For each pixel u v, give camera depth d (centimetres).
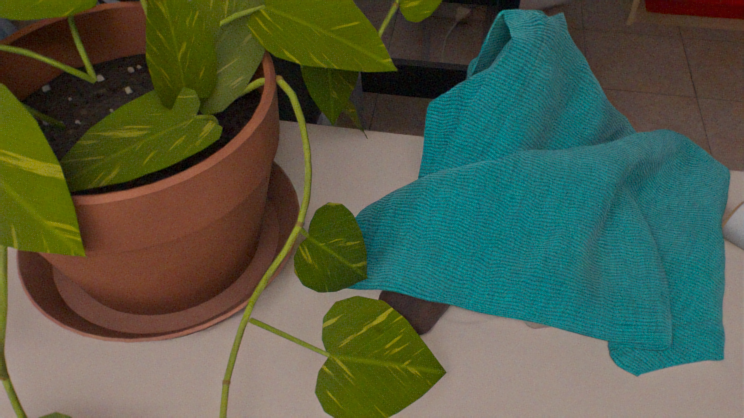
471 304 41.1
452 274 41.6
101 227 32.7
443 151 45.7
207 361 41.1
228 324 42.9
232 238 39.6
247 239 41.9
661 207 48.8
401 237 43.2
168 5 34.9
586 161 44.3
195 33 36.1
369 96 198.1
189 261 38.1
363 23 40.0
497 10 113.3
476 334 42.5
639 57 211.7
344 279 40.2
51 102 41.3
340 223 39.6
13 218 30.2
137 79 43.0
